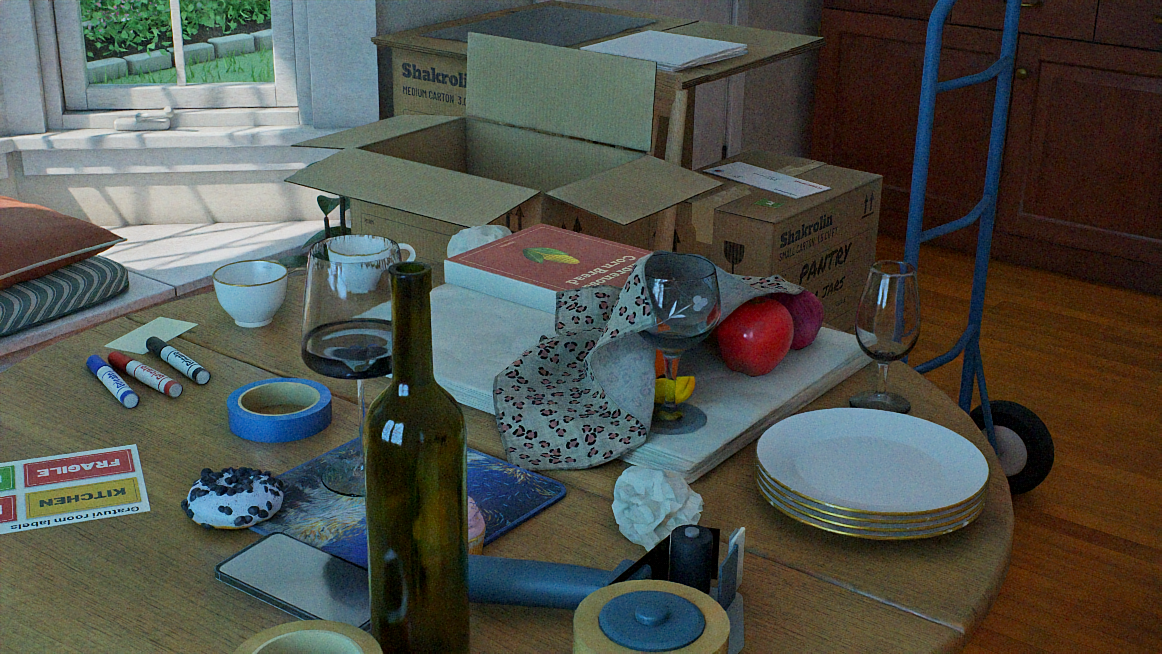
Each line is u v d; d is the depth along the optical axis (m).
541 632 1.149
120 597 1.185
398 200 2.236
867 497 1.297
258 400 1.516
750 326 1.527
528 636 1.143
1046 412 3.338
